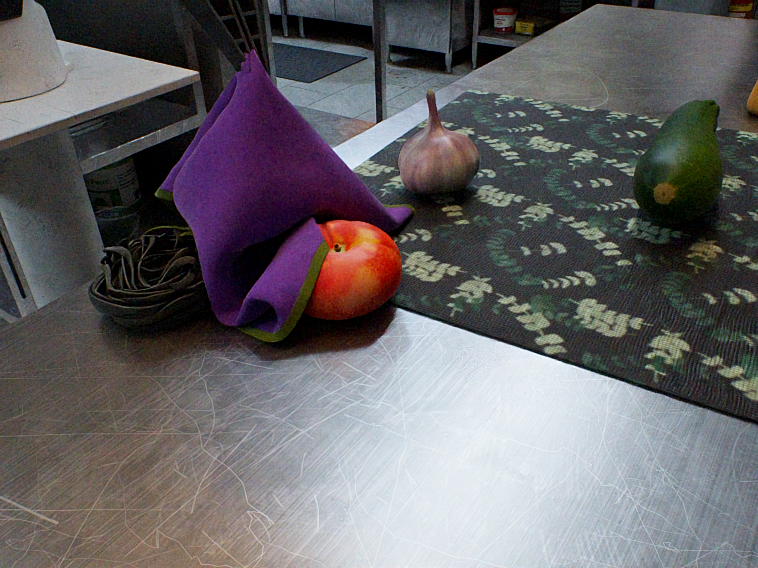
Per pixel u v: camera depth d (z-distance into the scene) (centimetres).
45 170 86.3
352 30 451.5
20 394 31.8
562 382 31.4
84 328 35.9
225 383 32.0
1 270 179.5
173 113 180.5
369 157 53.6
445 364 32.7
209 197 34.2
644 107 61.0
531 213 44.8
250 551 24.5
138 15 183.5
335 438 28.9
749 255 39.7
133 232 181.0
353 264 34.0
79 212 92.3
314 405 30.6
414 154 45.2
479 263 39.9
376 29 229.9
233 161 33.8
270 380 32.1
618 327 34.4
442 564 23.8
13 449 28.9
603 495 26.1
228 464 27.9
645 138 54.7
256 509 26.0
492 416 29.7
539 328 34.6
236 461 28.0
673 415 29.5
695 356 32.4
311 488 26.8
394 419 29.8
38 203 87.8
